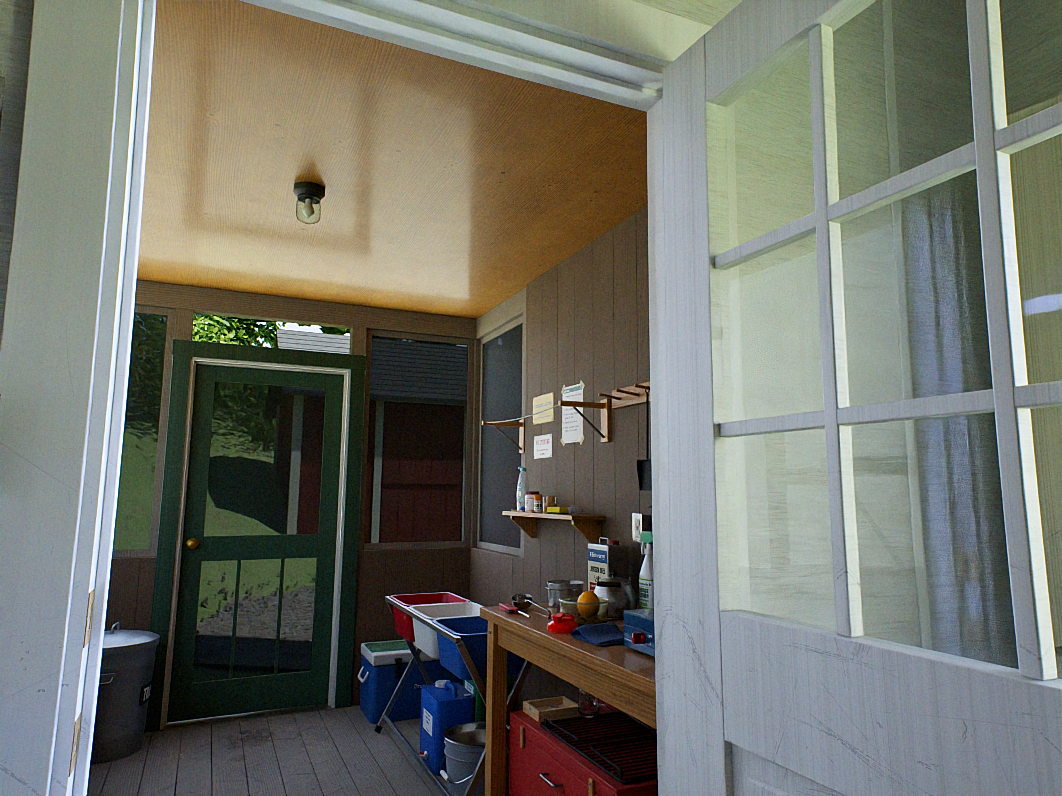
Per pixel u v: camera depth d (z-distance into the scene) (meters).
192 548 4.053
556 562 3.540
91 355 0.870
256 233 3.350
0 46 0.887
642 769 2.097
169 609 3.942
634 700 1.814
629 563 2.932
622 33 1.260
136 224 0.964
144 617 3.904
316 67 2.049
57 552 0.832
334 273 3.942
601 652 1.968
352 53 1.982
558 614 2.272
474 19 1.164
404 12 1.150
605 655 1.932
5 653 0.803
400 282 4.097
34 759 0.802
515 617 2.513
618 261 3.169
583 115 2.287
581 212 3.064
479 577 4.512
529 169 2.665
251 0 1.129
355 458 4.448
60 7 0.904
